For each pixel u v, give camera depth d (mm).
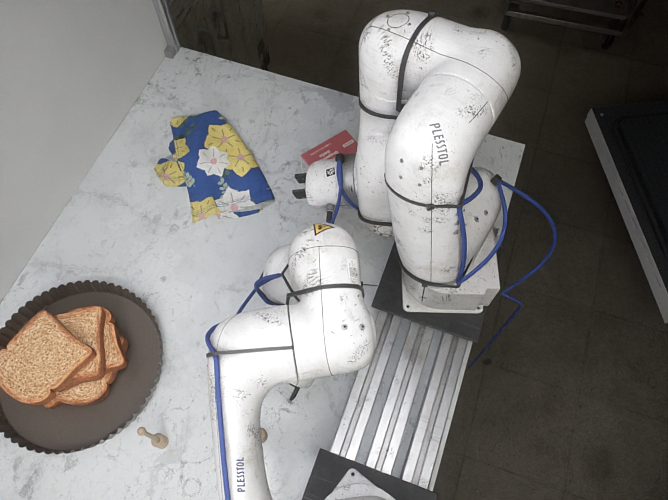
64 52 924
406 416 845
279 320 559
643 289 1967
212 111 1112
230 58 2000
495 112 519
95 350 851
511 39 2489
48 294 951
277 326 555
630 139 1806
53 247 1014
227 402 535
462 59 514
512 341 1885
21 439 861
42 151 948
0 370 821
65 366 822
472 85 501
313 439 869
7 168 885
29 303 939
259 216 1042
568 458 1723
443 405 852
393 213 583
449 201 522
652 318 1921
